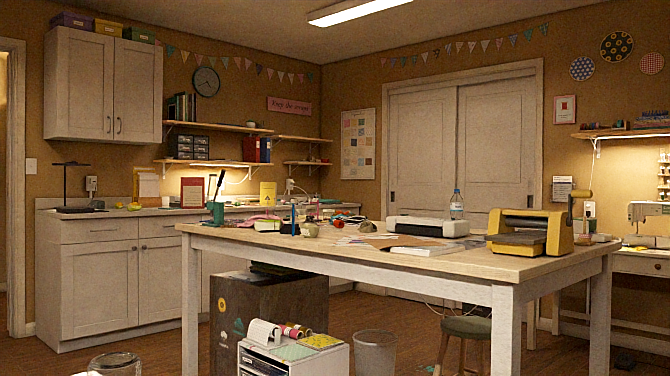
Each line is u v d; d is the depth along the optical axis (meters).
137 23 4.022
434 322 3.974
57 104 3.319
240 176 4.776
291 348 2.121
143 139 3.754
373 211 4.987
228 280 2.568
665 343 3.213
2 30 3.344
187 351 2.603
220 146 4.610
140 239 3.451
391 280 1.665
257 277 2.521
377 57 4.943
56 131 3.335
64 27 3.338
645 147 3.301
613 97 3.438
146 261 3.485
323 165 5.493
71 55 3.382
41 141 3.534
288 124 5.197
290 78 5.199
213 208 2.469
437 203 4.480
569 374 2.897
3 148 4.824
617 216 3.424
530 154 3.921
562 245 1.549
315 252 1.927
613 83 3.437
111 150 3.894
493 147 4.145
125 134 3.655
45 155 3.555
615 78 3.428
